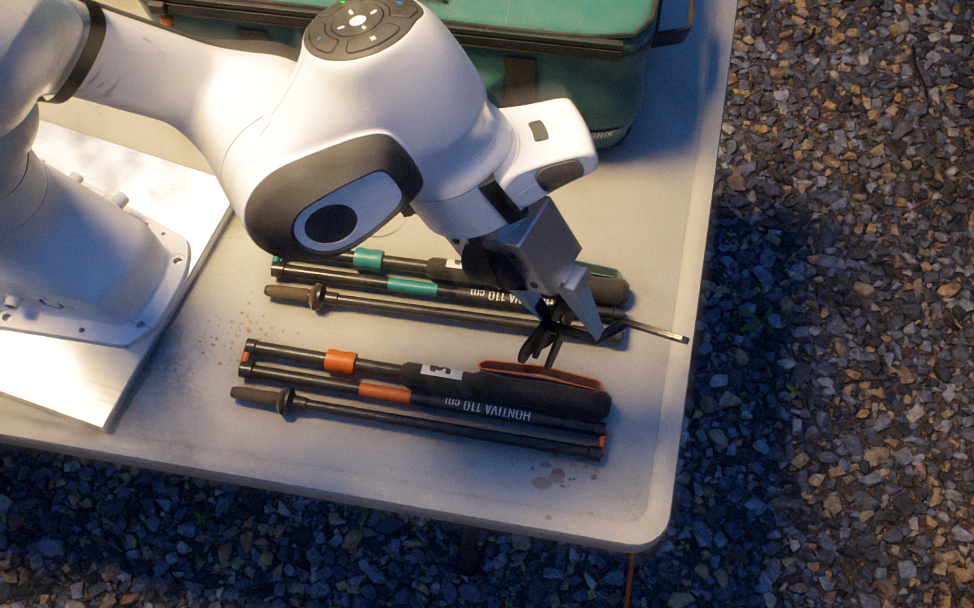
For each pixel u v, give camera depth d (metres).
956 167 2.094
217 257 1.172
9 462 1.839
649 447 1.090
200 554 1.787
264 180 0.662
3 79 0.544
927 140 2.117
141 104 0.712
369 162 0.663
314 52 0.648
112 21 0.667
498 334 1.138
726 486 1.830
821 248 2.015
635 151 1.229
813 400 1.889
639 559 1.776
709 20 1.304
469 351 1.130
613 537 1.055
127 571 1.769
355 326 1.141
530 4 1.034
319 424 1.098
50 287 1.055
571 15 1.029
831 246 2.018
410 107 0.660
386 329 1.140
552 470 1.080
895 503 1.824
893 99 2.154
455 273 1.140
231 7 1.042
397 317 1.145
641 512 1.064
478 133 0.703
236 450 1.086
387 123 0.664
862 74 2.175
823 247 2.016
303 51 0.658
